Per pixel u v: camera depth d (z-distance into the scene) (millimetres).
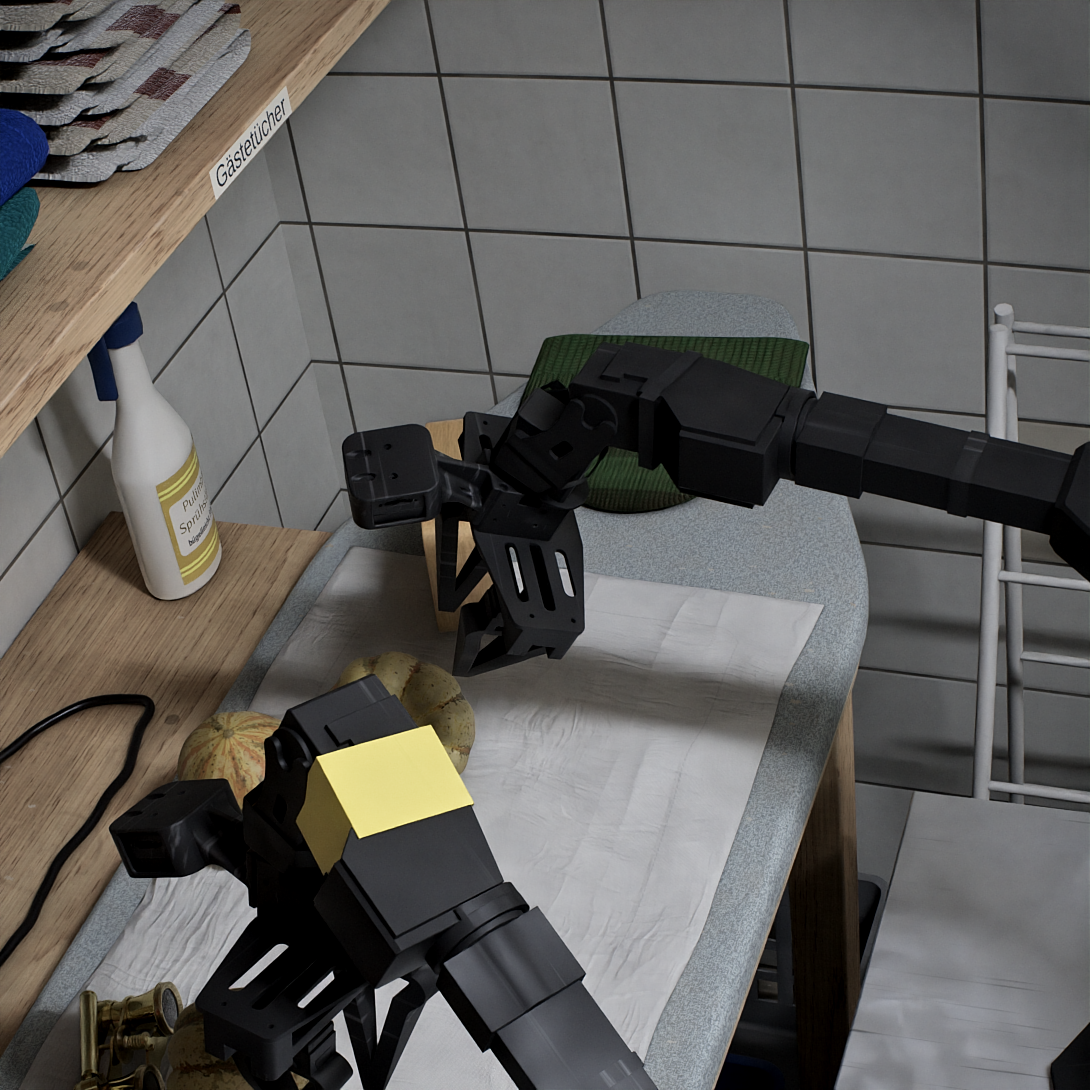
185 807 965
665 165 1745
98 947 1323
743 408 1052
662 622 1457
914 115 1627
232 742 1307
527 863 1313
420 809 862
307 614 1529
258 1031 898
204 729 1325
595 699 1412
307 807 879
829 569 1470
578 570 1173
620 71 1700
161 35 1134
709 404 1056
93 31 1074
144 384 1520
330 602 1535
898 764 2097
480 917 842
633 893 1279
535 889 1296
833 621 1430
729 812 1314
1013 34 1548
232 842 961
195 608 1598
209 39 1167
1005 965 1364
